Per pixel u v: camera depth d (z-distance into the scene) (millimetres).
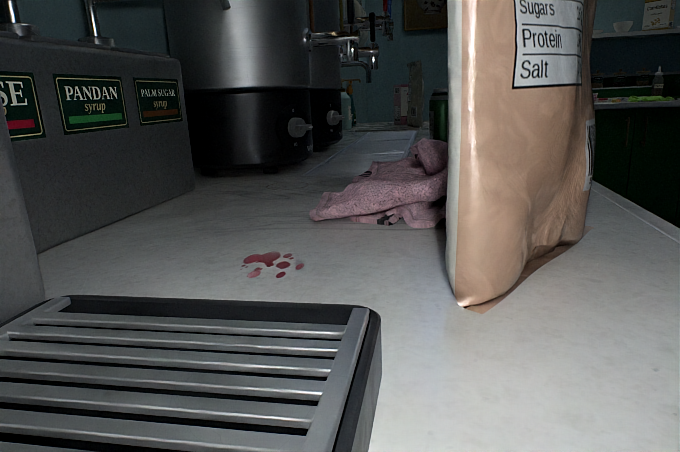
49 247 394
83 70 429
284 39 695
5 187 203
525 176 259
